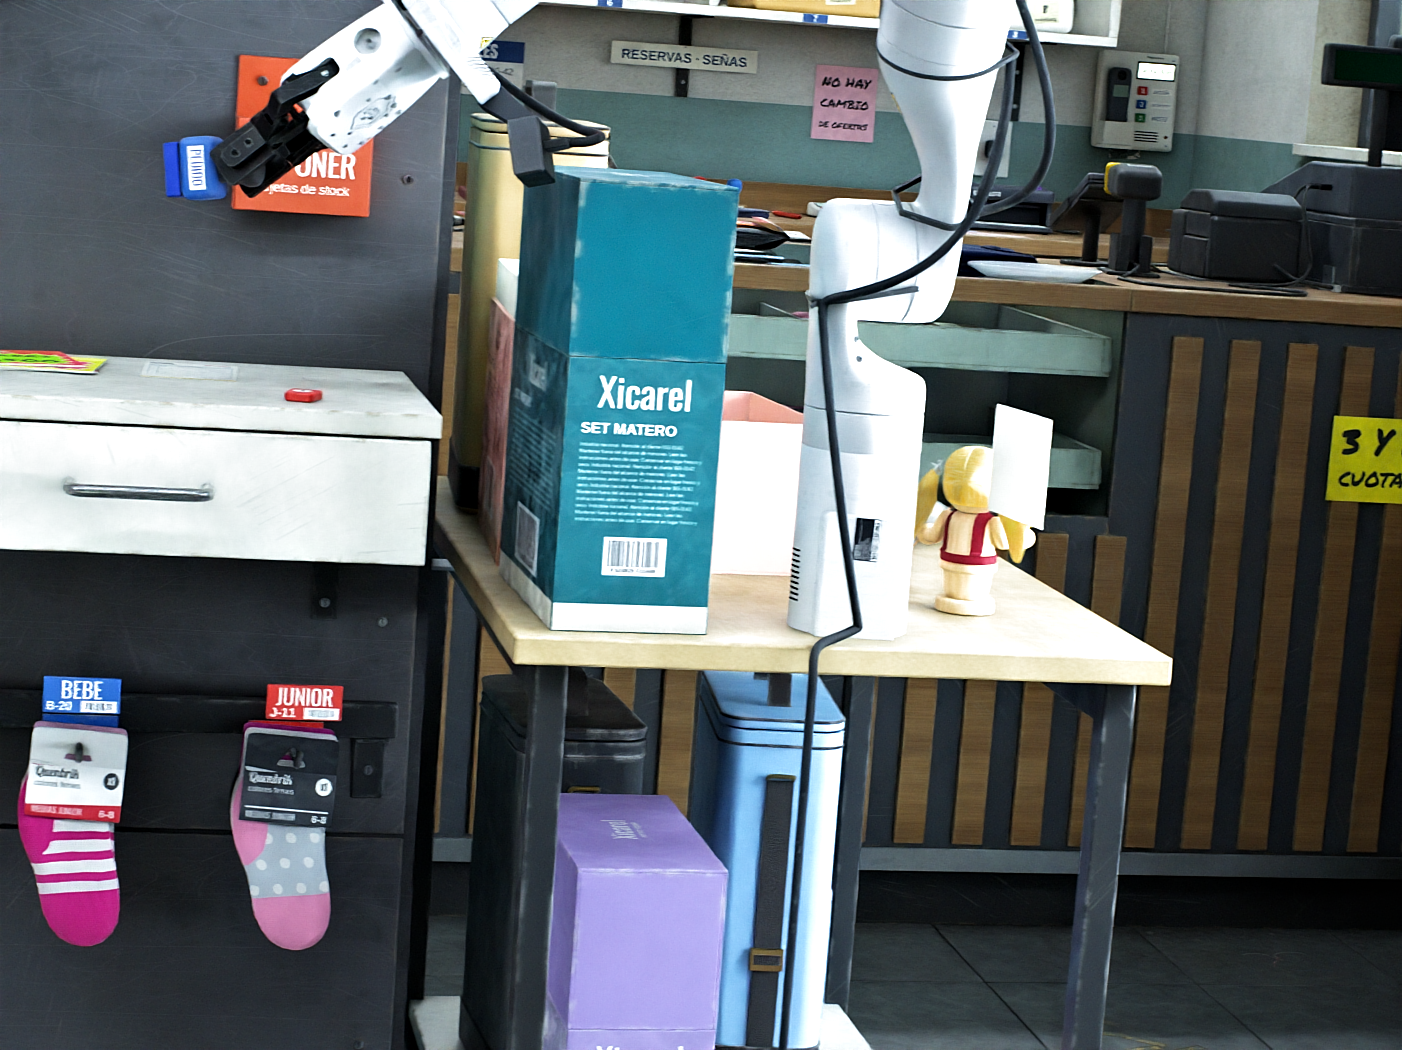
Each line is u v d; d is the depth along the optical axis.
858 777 3.100
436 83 2.501
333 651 2.561
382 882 2.601
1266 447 4.201
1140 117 6.219
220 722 2.518
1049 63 6.207
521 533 2.361
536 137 2.149
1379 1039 3.871
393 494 2.242
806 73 6.114
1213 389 4.173
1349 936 4.354
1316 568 4.245
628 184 2.190
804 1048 2.842
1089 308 4.110
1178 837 4.269
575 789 2.683
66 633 2.515
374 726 2.544
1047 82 2.083
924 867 4.196
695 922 2.348
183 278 2.487
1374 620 4.266
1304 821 4.294
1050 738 4.208
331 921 2.598
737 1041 2.835
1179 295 4.131
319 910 2.446
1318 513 4.232
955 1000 3.910
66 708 2.288
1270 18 5.904
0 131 2.440
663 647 2.224
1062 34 5.925
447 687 4.032
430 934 4.032
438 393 2.545
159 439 2.203
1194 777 4.251
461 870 4.117
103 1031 2.575
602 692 2.847
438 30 2.117
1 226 2.452
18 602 2.503
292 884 2.440
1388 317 4.195
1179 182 6.302
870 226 2.248
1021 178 6.235
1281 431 4.194
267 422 2.220
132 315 2.484
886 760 4.167
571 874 2.348
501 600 2.340
